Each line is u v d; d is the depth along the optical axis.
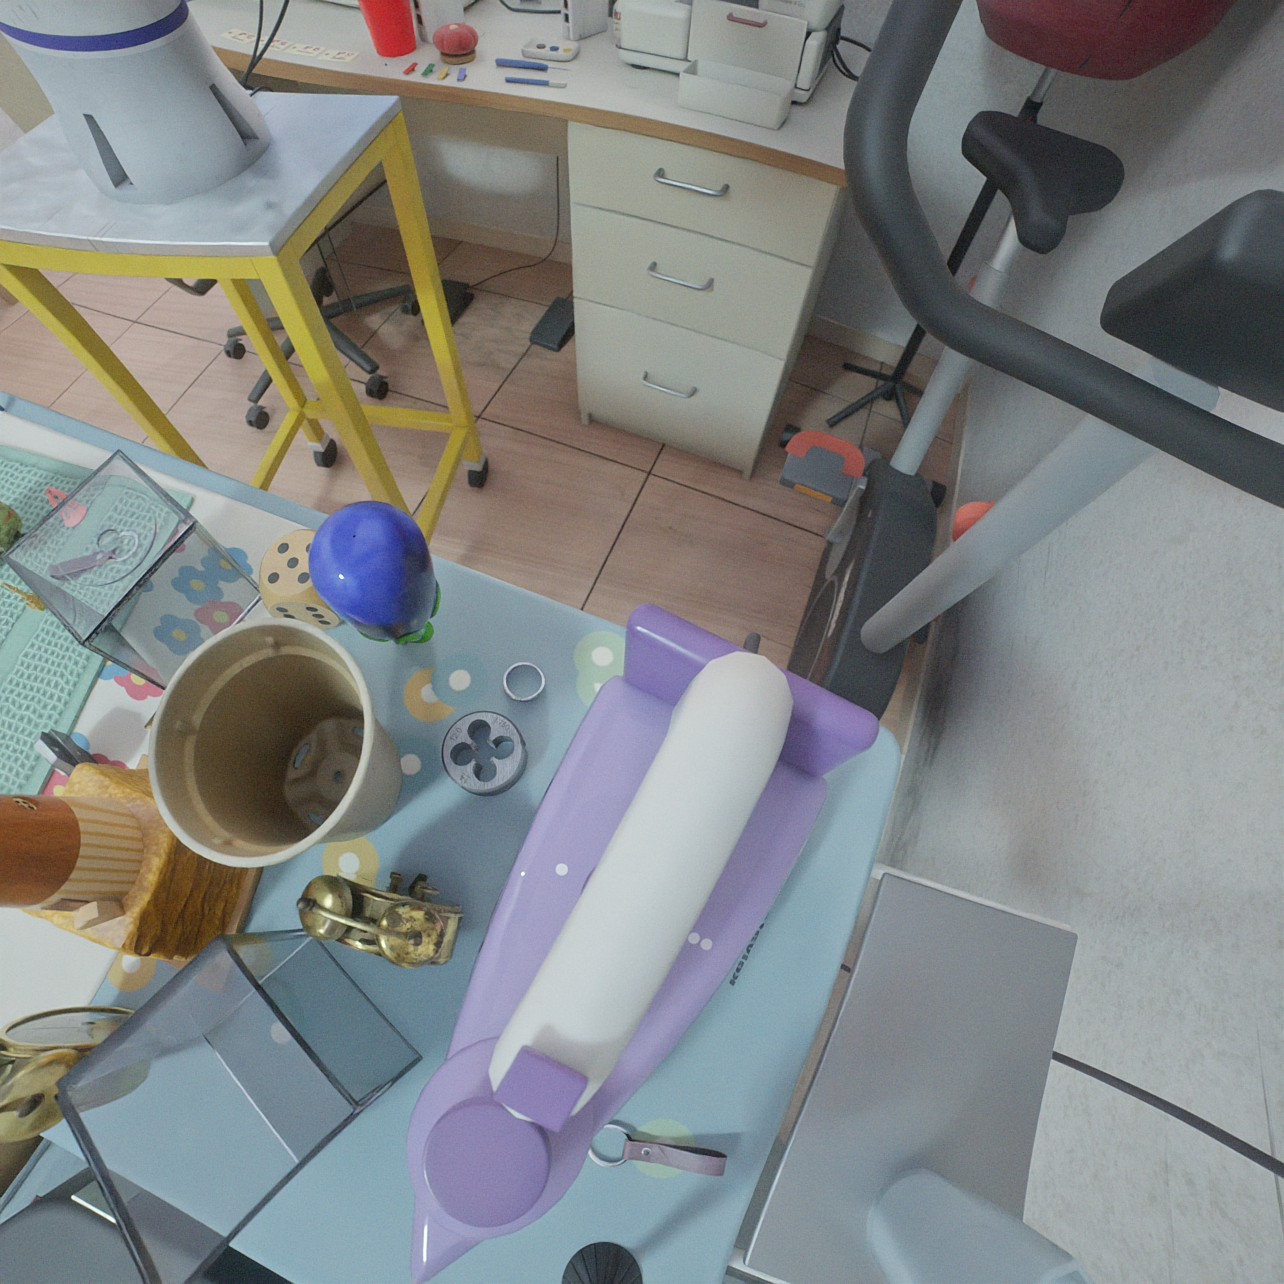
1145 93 0.854
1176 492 0.543
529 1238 0.210
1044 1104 0.409
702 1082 0.240
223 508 0.339
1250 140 0.585
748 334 1.030
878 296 1.433
